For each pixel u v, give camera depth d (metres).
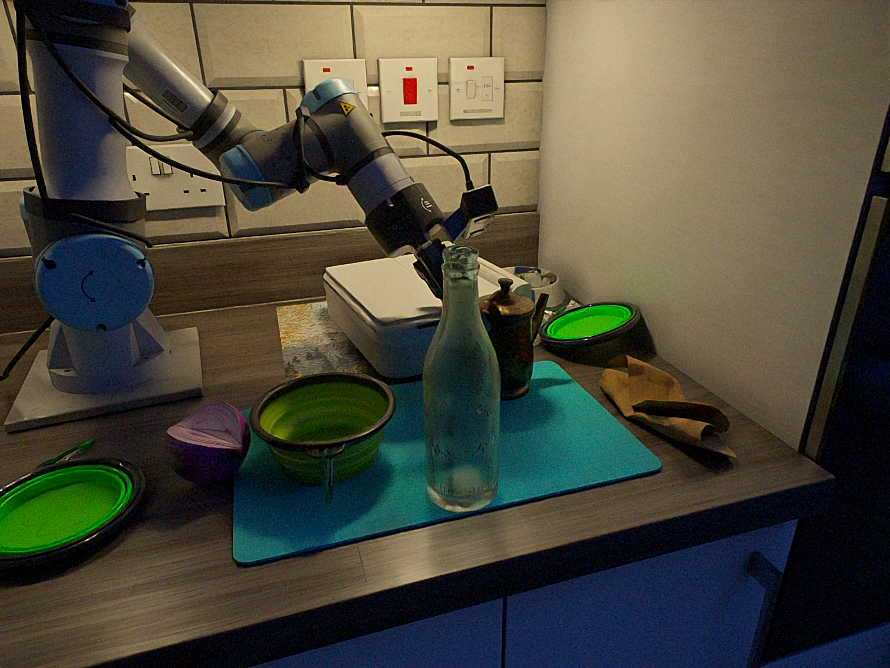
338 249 0.939
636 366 0.649
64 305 0.518
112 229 0.517
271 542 0.465
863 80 0.461
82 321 0.529
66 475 0.535
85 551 0.465
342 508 0.499
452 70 0.888
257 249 0.902
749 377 0.613
